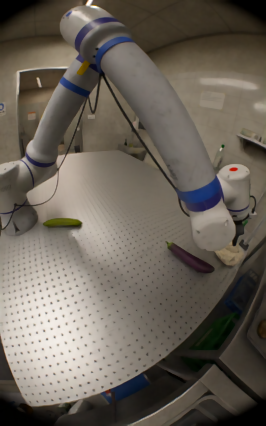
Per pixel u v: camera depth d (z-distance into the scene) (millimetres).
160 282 400
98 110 1686
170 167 227
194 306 331
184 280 410
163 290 377
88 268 406
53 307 274
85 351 198
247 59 388
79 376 135
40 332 202
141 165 1337
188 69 944
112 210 675
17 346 138
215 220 219
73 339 219
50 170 527
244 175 273
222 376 102
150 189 919
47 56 721
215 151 1155
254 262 982
